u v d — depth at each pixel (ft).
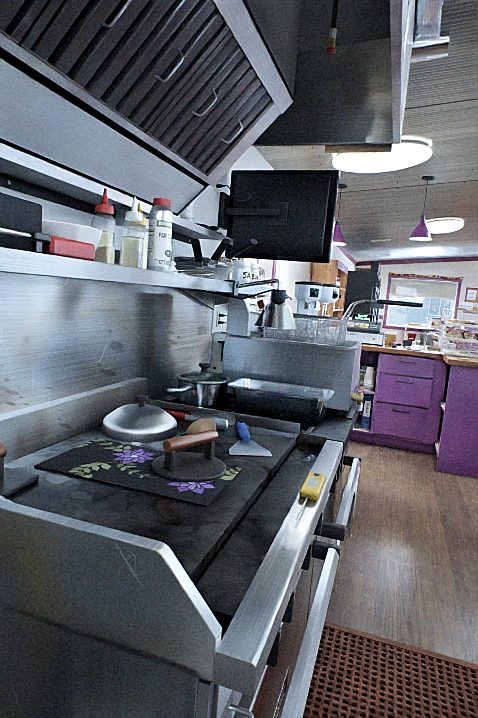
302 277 19.891
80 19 3.292
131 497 2.902
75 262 2.591
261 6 4.551
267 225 10.225
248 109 5.562
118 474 3.208
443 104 9.613
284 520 2.798
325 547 3.917
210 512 2.791
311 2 6.234
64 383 3.932
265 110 5.818
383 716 5.024
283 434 4.510
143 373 5.181
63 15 3.138
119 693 1.886
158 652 1.810
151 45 3.834
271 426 4.648
